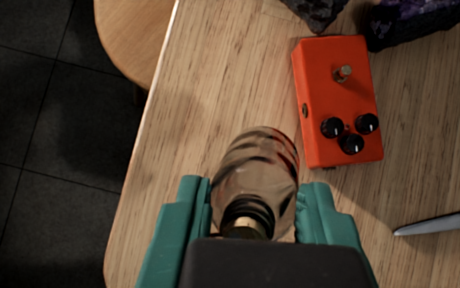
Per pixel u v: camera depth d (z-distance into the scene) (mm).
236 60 410
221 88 406
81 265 1244
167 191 390
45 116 1282
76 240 1250
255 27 415
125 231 383
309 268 73
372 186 408
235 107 405
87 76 1307
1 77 1284
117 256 380
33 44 1303
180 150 396
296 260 75
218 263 73
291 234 396
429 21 358
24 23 1308
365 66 385
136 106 1310
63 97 1294
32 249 1236
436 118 421
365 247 401
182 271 73
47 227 1247
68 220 1255
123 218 384
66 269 1239
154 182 390
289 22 419
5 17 1305
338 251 78
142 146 393
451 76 428
